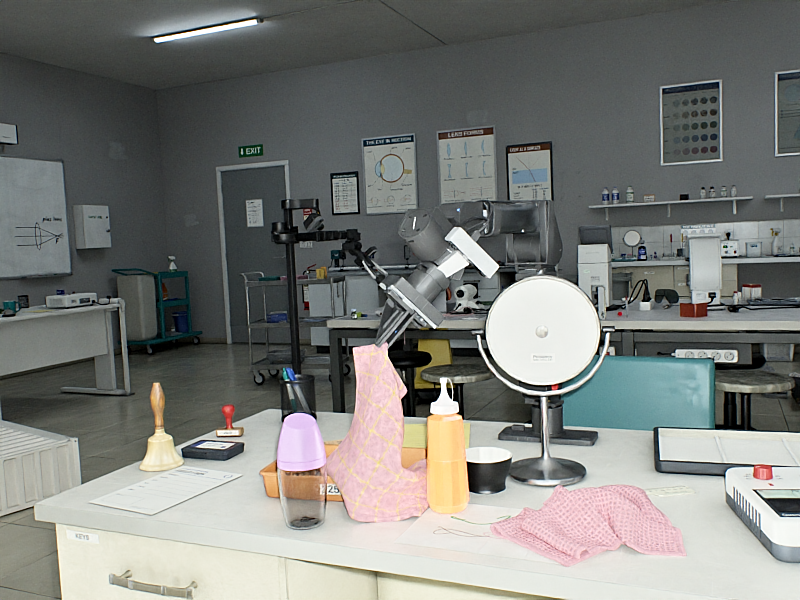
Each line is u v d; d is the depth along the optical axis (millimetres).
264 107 8564
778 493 968
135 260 8802
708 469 1214
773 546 897
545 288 1220
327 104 8243
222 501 1200
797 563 891
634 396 1927
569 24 7097
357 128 8127
